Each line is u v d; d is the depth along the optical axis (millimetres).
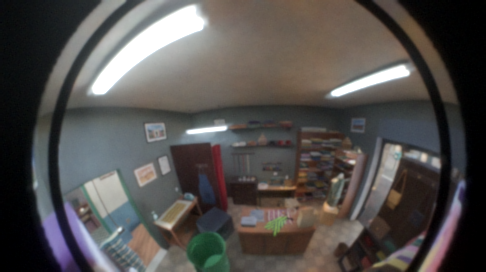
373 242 845
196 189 2463
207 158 2171
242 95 1823
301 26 341
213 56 640
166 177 2068
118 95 689
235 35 445
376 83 686
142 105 1283
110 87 488
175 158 2258
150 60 463
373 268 299
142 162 1482
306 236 1459
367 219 1949
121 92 669
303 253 1648
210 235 1597
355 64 542
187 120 2816
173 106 1853
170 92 1156
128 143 1201
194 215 2682
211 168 2233
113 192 1598
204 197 2448
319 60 648
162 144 1967
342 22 220
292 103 2512
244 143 2938
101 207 1203
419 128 527
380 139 1436
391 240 572
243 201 3257
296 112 2722
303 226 1455
